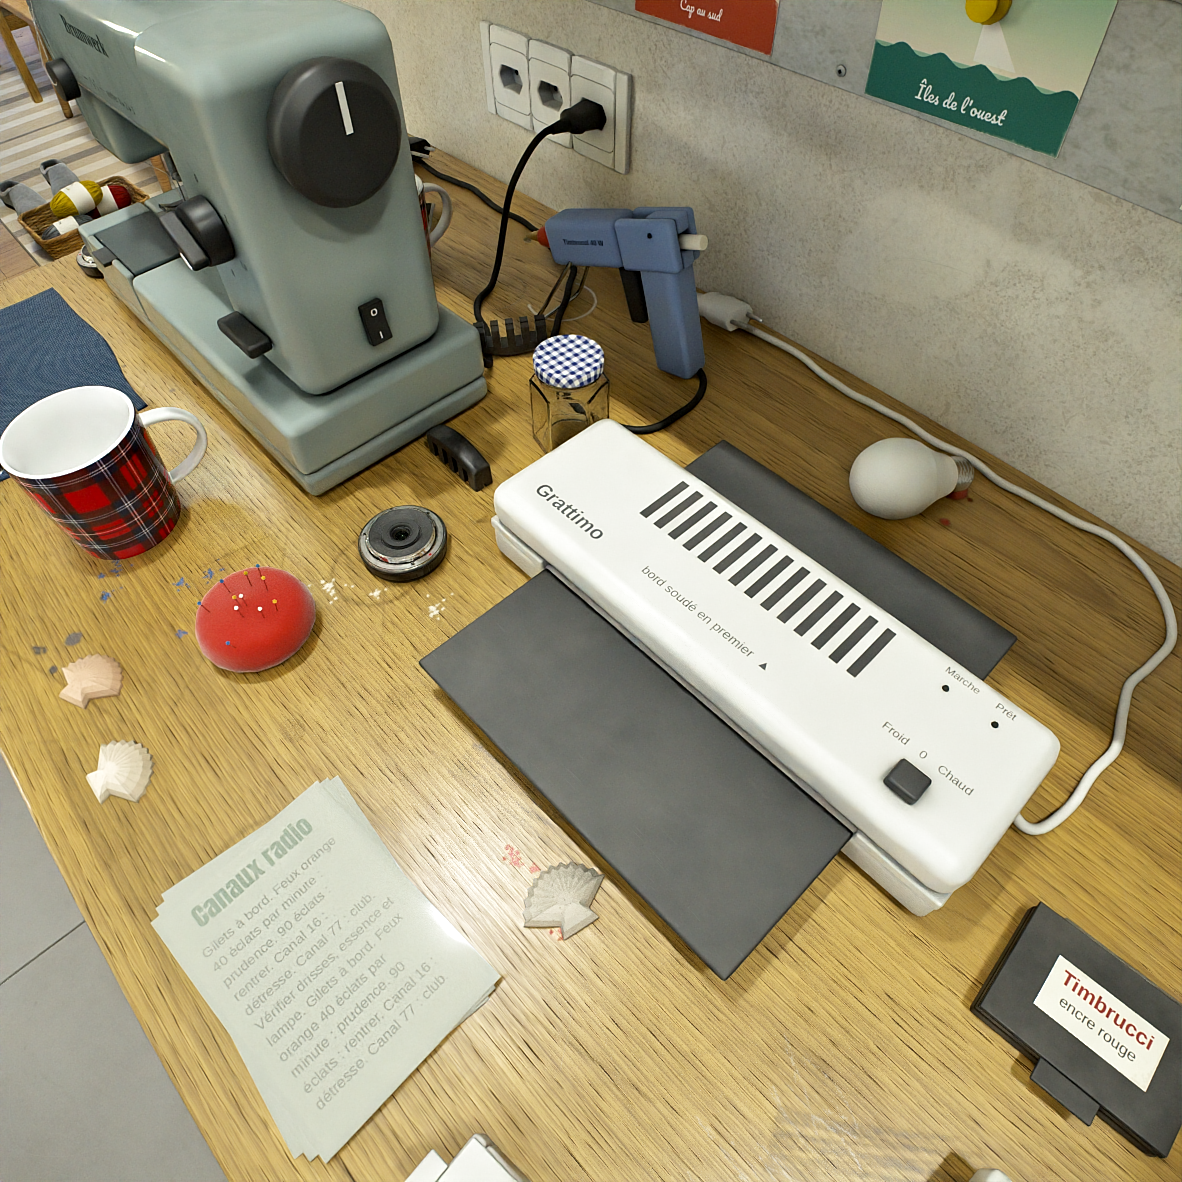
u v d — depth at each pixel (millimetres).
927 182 523
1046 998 363
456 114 863
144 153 597
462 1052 366
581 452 511
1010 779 376
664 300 609
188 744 461
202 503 578
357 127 396
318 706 477
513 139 817
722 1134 345
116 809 437
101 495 492
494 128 829
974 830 361
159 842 426
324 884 408
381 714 474
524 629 474
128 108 485
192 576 537
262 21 391
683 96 629
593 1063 363
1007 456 600
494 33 733
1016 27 423
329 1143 339
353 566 541
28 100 2860
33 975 1047
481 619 479
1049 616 515
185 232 443
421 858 422
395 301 517
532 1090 356
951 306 564
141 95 452
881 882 401
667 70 625
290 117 374
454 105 856
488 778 449
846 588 446
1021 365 549
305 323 480
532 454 606
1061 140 441
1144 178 421
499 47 739
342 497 580
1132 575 535
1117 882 410
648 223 567
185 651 500
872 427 625
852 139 545
